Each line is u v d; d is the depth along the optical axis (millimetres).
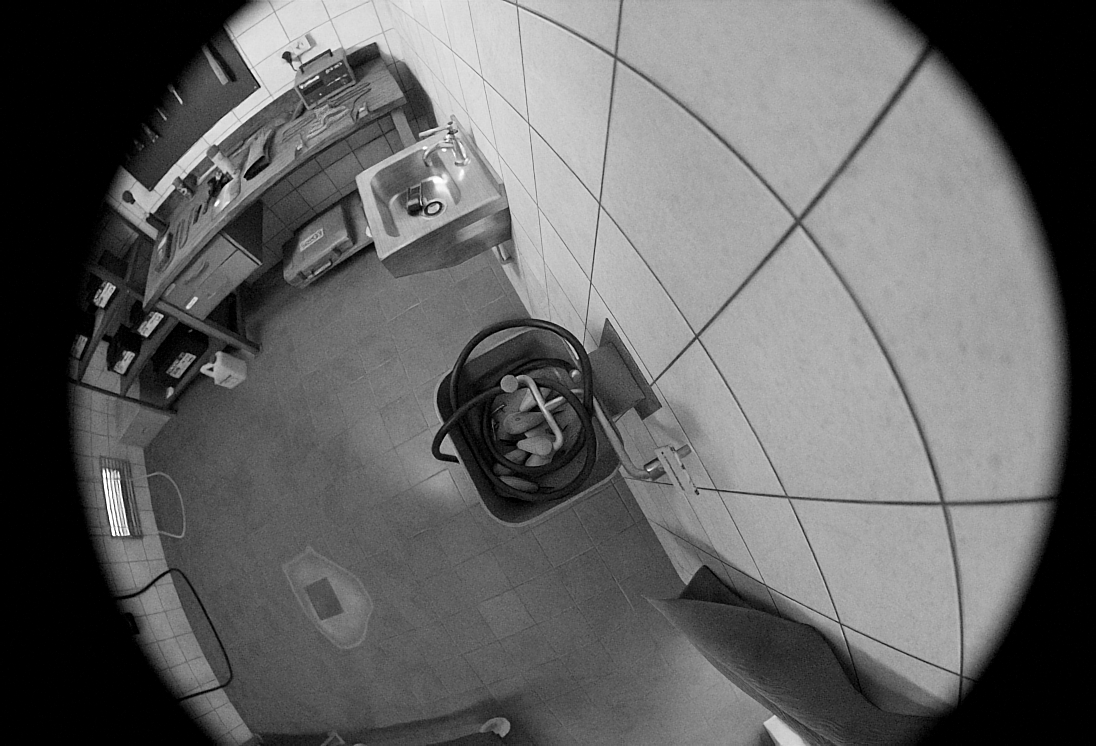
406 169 909
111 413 1157
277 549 1379
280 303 1692
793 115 125
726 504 508
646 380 590
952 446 118
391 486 1477
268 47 630
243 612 1265
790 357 238
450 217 800
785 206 171
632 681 1277
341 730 1125
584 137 334
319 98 911
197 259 886
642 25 159
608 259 474
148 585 970
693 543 848
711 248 263
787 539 359
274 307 1687
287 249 1483
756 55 115
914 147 76
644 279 408
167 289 843
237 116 814
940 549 135
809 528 303
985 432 93
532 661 1304
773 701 301
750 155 170
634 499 1475
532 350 694
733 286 263
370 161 1600
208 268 966
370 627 1315
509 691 1262
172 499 1389
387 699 1215
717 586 703
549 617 1356
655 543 1431
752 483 394
